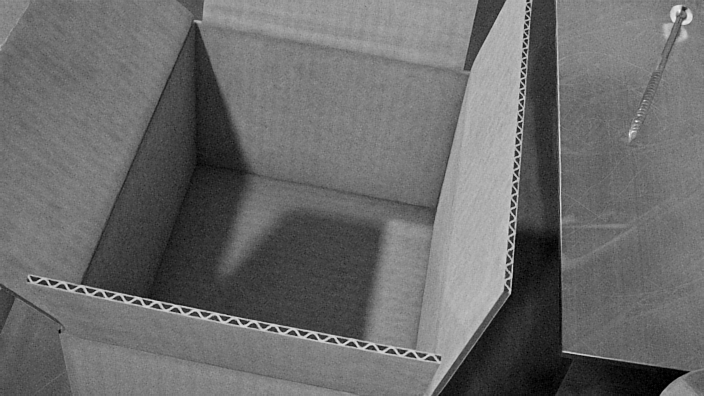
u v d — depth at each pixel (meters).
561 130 0.703
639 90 0.741
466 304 0.448
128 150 0.538
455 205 0.538
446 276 0.506
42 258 0.471
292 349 0.406
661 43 0.782
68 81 0.526
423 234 0.700
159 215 0.627
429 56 0.619
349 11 0.611
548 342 0.657
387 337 0.641
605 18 0.795
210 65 0.649
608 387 0.610
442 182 0.694
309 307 0.649
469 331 0.428
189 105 0.655
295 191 0.713
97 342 0.469
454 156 0.612
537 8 0.892
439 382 0.453
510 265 0.408
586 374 0.602
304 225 0.694
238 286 0.654
